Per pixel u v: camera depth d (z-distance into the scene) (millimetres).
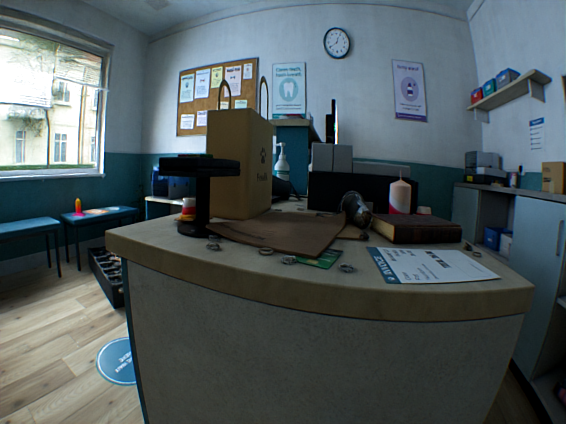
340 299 246
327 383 253
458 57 1607
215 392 325
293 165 1272
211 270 313
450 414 170
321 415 256
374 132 2123
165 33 3130
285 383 277
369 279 254
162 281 352
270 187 755
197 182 454
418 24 1788
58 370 853
